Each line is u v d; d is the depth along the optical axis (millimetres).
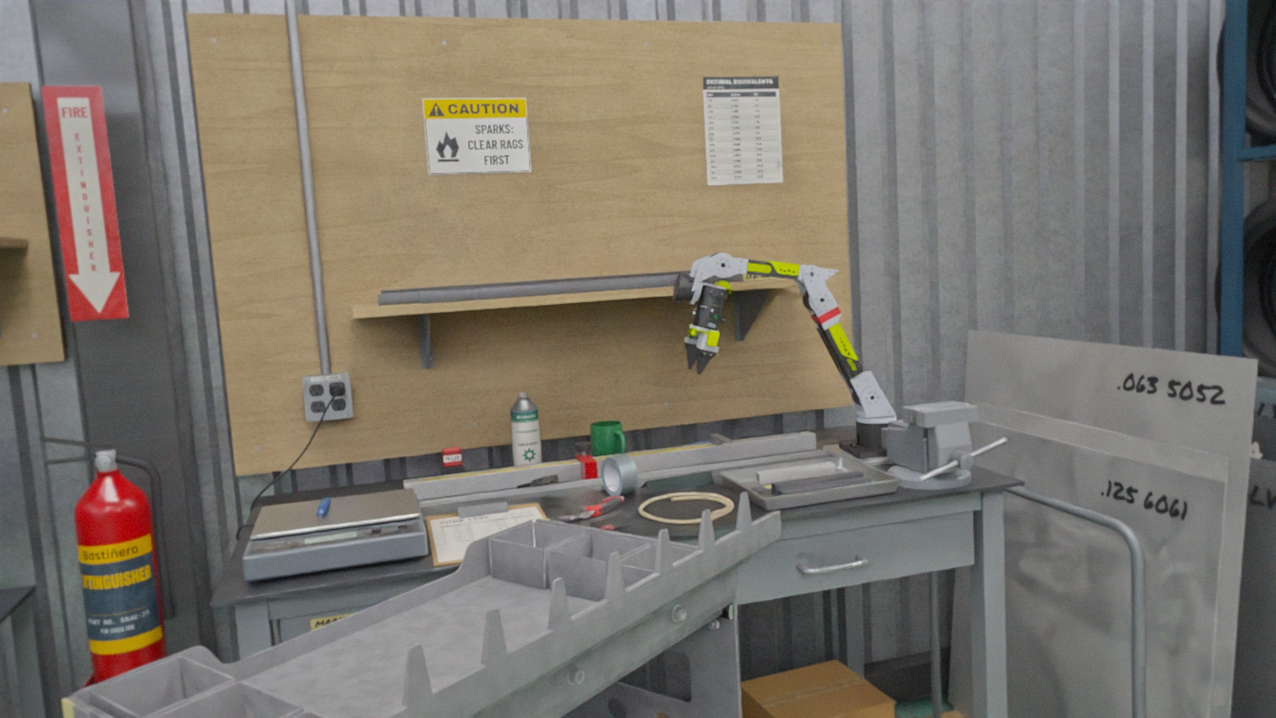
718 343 2515
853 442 2272
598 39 2351
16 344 2042
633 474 1975
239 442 2189
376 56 2203
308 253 2197
